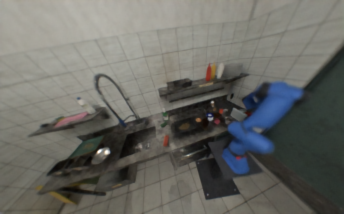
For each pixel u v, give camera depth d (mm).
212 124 1035
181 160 1144
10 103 691
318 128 661
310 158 745
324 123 626
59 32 549
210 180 1167
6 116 737
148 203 1069
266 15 712
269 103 380
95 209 1084
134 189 1223
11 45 518
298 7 549
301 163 814
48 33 537
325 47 500
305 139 748
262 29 767
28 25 494
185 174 1294
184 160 1178
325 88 583
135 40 697
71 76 713
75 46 613
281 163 989
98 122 1067
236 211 894
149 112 1207
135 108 1102
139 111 1148
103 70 758
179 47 822
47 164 1135
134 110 1116
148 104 1123
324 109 611
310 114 684
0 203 753
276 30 683
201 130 983
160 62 858
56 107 821
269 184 1025
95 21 569
